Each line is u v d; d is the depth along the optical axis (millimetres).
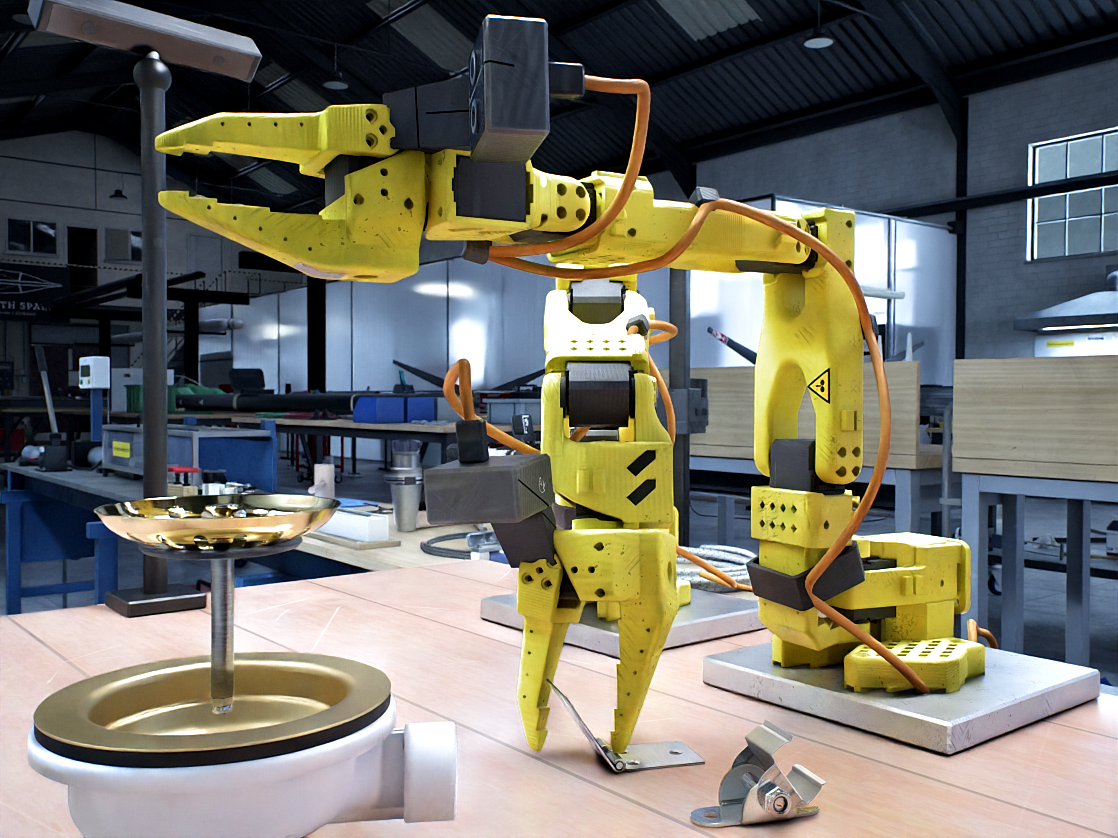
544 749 491
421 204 419
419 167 419
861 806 425
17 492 4520
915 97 12571
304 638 716
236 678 397
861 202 13311
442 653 674
